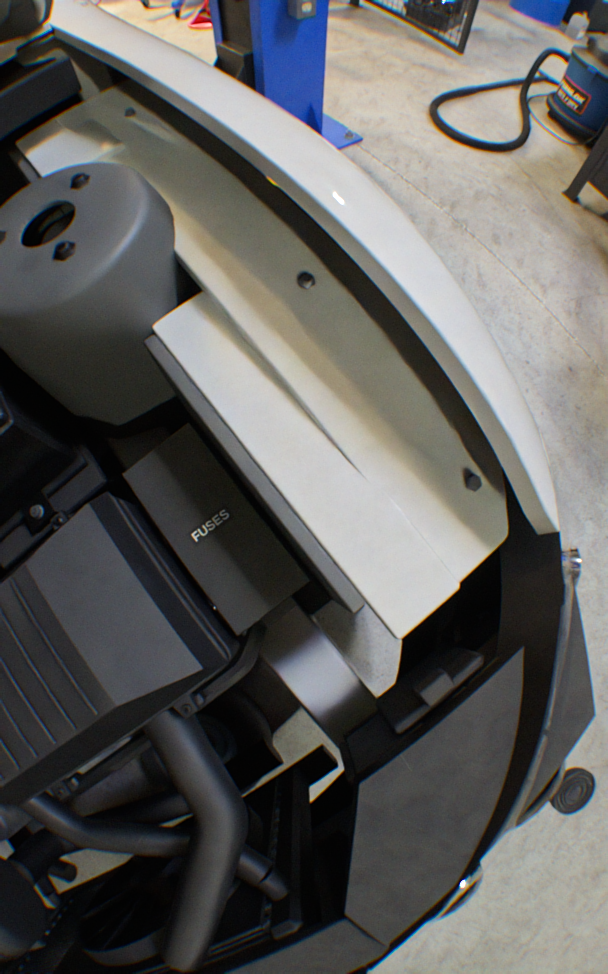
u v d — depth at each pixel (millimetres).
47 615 312
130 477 445
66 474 500
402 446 365
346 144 1340
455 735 320
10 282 296
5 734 292
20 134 375
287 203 383
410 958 868
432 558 351
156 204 331
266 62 939
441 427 370
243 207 380
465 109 1439
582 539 1106
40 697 300
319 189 284
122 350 389
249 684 1037
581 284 1261
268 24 802
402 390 370
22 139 382
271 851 477
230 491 444
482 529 363
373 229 286
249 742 893
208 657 350
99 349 371
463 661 359
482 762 315
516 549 357
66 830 361
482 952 863
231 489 444
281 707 1027
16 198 321
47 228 365
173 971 303
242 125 288
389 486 361
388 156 1349
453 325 290
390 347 374
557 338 1216
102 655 313
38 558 325
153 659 326
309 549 351
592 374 1198
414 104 1430
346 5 1683
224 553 433
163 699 335
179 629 346
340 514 356
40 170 366
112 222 309
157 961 312
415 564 350
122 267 316
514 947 862
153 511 439
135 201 315
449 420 371
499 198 1324
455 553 360
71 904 603
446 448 368
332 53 1519
